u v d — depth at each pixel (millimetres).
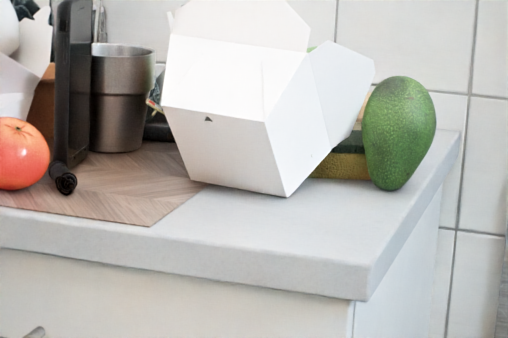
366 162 1106
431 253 1344
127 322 960
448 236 1386
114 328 965
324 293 894
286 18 987
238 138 993
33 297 979
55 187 1024
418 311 1297
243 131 983
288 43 986
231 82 986
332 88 1027
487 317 1393
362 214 1003
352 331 932
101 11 1414
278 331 927
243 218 973
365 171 1108
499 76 1331
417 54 1350
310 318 917
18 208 961
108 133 1139
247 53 995
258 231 942
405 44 1351
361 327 961
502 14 1315
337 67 1014
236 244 907
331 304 910
